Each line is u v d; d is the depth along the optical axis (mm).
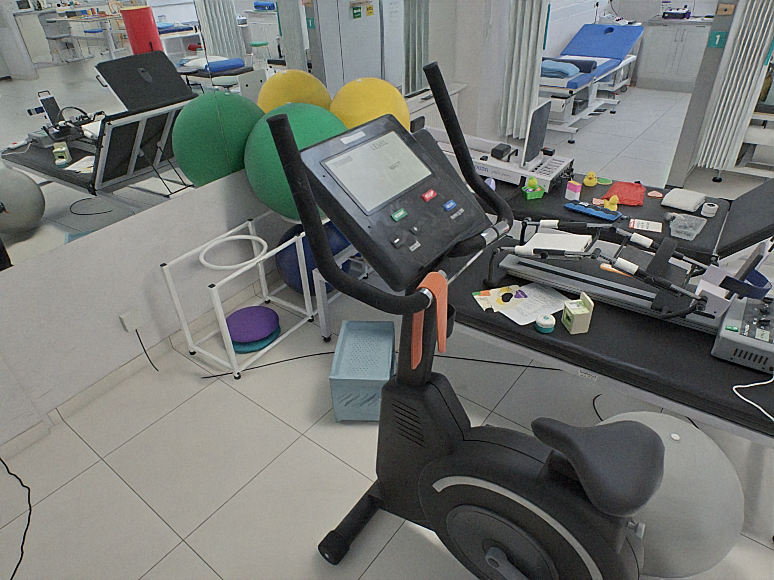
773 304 1820
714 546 1418
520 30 4127
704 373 1700
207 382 2517
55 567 1778
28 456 2185
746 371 1699
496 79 4456
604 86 6441
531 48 4106
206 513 1926
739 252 2269
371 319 2888
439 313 1025
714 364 1734
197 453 2160
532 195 2882
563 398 2331
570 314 1878
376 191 1079
